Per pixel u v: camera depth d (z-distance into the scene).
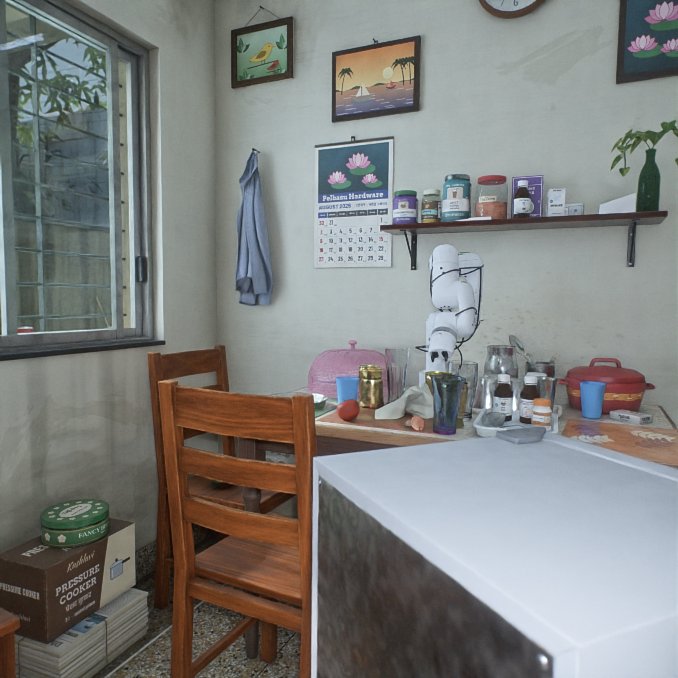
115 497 2.013
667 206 1.765
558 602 0.424
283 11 2.281
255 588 1.244
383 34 2.113
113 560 1.717
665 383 1.798
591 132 1.841
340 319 2.264
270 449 1.595
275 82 2.318
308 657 1.137
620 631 0.388
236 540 1.464
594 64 1.824
